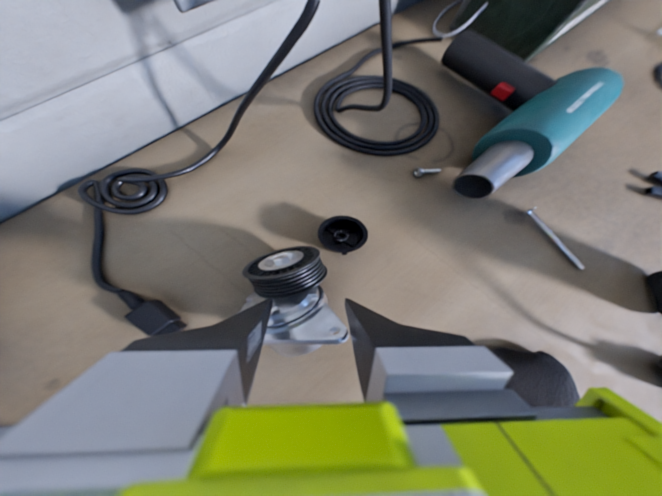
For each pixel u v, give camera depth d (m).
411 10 0.291
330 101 0.237
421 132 0.244
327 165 0.224
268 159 0.220
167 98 0.194
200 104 0.219
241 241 0.197
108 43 0.144
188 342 0.073
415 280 0.202
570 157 0.253
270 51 0.222
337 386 0.175
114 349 0.169
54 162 0.178
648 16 0.333
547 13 0.226
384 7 0.095
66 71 0.142
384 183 0.224
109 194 0.193
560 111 0.178
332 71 0.254
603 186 0.247
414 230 0.214
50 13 0.121
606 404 0.065
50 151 0.171
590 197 0.242
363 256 0.203
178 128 0.224
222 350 0.067
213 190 0.207
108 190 0.194
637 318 0.212
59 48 0.133
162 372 0.058
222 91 0.223
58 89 0.148
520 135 0.182
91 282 0.179
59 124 0.161
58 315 0.171
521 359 0.178
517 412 0.058
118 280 0.181
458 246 0.214
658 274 0.212
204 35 0.176
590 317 0.208
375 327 0.087
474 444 0.051
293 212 0.208
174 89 0.192
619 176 0.253
